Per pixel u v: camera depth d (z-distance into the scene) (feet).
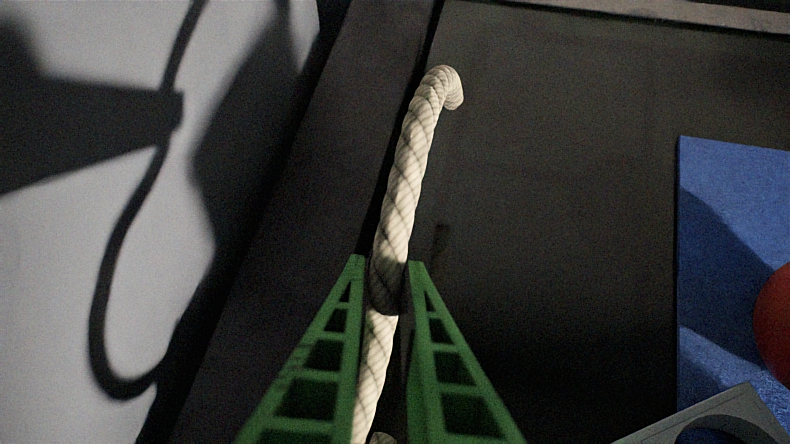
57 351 0.692
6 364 0.620
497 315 1.091
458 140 1.148
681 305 0.889
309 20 1.279
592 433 0.982
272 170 1.227
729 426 0.759
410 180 0.587
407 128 0.607
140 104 0.759
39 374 0.670
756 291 0.898
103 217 0.728
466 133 1.311
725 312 0.882
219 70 0.940
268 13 1.076
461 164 1.122
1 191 0.574
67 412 0.729
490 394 0.390
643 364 0.915
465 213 1.205
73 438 0.750
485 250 1.160
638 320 0.954
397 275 0.573
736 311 0.882
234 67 0.987
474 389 0.395
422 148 0.600
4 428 0.634
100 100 0.686
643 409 0.882
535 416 0.997
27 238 0.616
